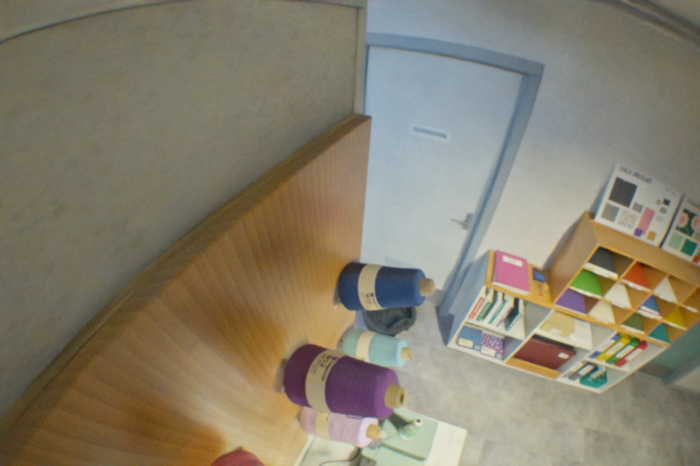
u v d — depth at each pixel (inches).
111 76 4.34
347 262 21.37
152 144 6.00
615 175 45.60
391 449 37.17
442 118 60.98
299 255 13.41
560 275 58.99
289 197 10.95
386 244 93.10
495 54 44.68
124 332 5.46
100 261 5.49
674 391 65.27
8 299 3.40
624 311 51.74
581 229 54.02
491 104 54.05
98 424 4.84
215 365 9.38
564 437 62.76
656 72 30.93
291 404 19.45
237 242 8.82
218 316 8.90
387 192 80.55
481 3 39.96
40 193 3.75
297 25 9.10
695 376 58.58
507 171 58.21
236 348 10.47
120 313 5.71
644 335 50.10
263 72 8.65
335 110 14.41
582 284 54.03
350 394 12.59
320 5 9.73
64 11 2.75
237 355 10.67
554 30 37.02
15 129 2.92
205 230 8.21
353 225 19.86
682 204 39.64
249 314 10.74
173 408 7.58
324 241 15.81
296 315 15.31
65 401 3.99
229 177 9.09
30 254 3.78
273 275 11.67
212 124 7.59
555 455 59.20
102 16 3.53
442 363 84.45
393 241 91.00
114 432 5.34
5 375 3.29
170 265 6.99
